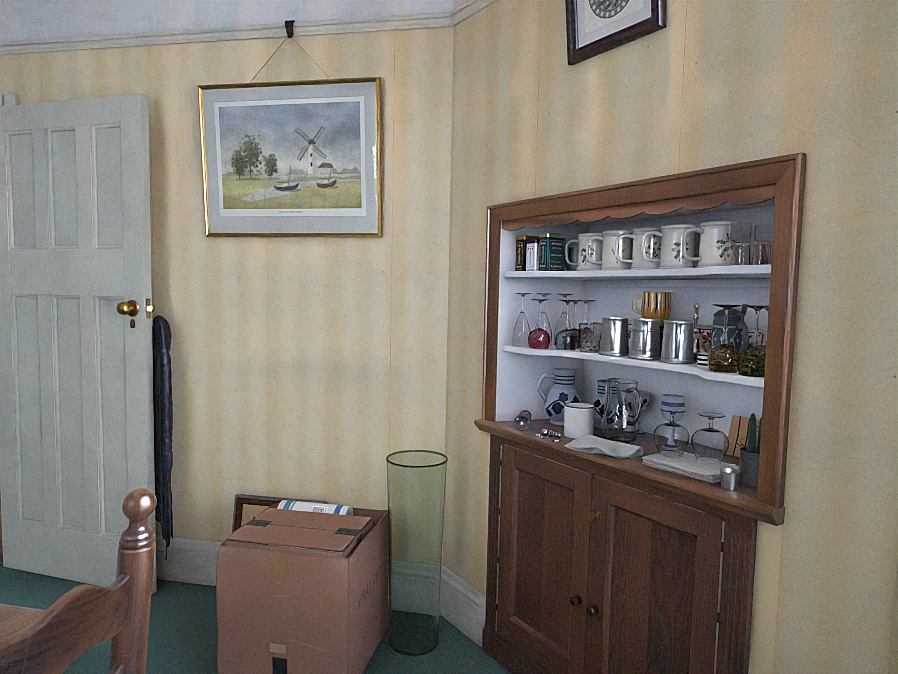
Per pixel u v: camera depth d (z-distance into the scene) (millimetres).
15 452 2730
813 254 1284
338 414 2534
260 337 2575
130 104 2422
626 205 1684
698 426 1898
